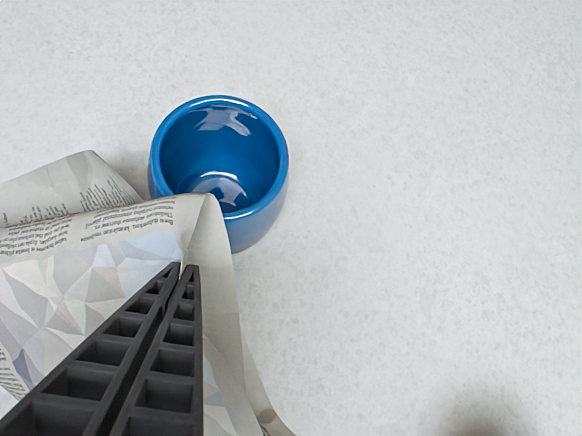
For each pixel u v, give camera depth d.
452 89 0.372
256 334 0.281
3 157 0.283
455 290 0.316
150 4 0.340
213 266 0.207
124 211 0.182
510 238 0.339
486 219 0.339
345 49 0.363
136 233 0.178
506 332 0.314
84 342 0.119
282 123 0.330
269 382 0.273
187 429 0.101
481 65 0.387
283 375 0.276
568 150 0.377
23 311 0.187
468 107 0.370
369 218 0.320
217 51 0.339
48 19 0.320
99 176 0.242
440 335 0.304
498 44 0.399
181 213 0.175
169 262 0.183
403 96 0.360
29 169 0.284
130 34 0.329
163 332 0.131
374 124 0.346
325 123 0.338
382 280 0.308
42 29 0.316
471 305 0.315
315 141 0.331
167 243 0.178
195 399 0.107
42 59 0.309
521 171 0.360
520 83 0.390
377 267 0.310
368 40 0.371
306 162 0.324
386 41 0.374
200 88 0.326
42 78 0.305
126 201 0.242
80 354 0.115
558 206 0.357
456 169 0.348
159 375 0.113
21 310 0.187
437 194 0.338
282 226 0.306
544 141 0.375
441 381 0.294
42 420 0.100
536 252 0.339
